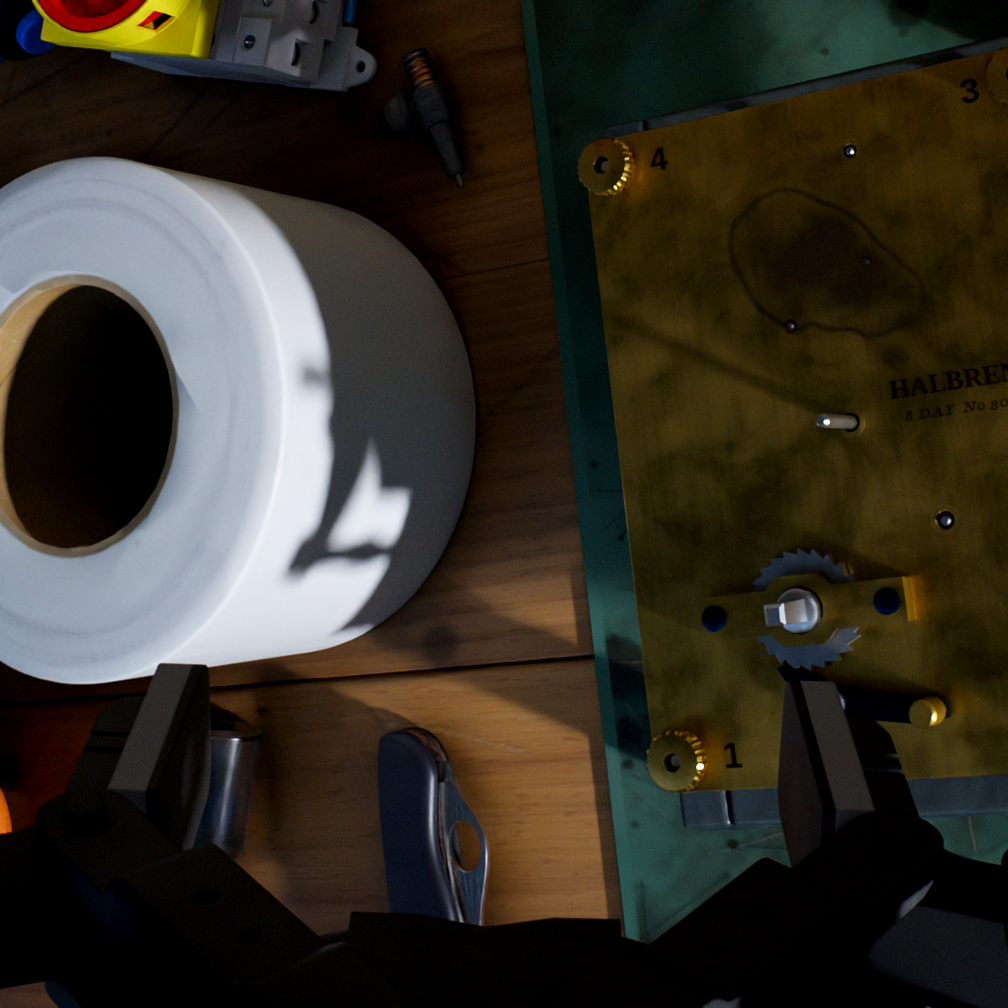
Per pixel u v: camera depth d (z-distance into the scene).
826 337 0.431
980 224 0.417
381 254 0.588
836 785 0.237
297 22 0.604
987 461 0.409
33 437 0.575
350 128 0.631
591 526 0.566
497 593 0.581
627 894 0.545
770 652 0.423
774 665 0.426
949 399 0.415
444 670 0.588
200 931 0.194
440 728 0.584
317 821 0.601
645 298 0.454
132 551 0.518
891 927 0.220
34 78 0.705
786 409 0.433
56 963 0.221
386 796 0.572
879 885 0.214
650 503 0.446
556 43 0.595
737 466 0.437
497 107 0.604
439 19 0.620
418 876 0.563
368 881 0.589
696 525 0.440
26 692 0.668
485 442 0.590
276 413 0.501
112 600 0.519
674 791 0.428
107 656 0.518
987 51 0.467
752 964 0.191
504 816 0.569
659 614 0.441
